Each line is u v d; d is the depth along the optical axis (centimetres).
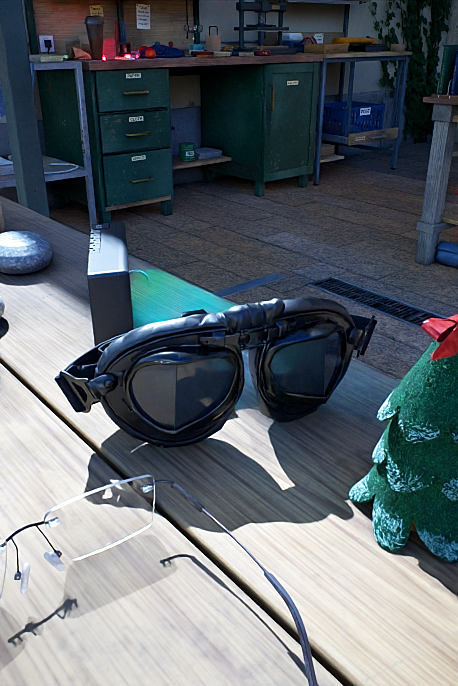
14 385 45.2
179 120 431.8
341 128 462.1
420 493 30.1
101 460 37.4
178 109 428.2
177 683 24.5
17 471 36.4
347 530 32.1
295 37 432.3
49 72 344.5
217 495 34.5
